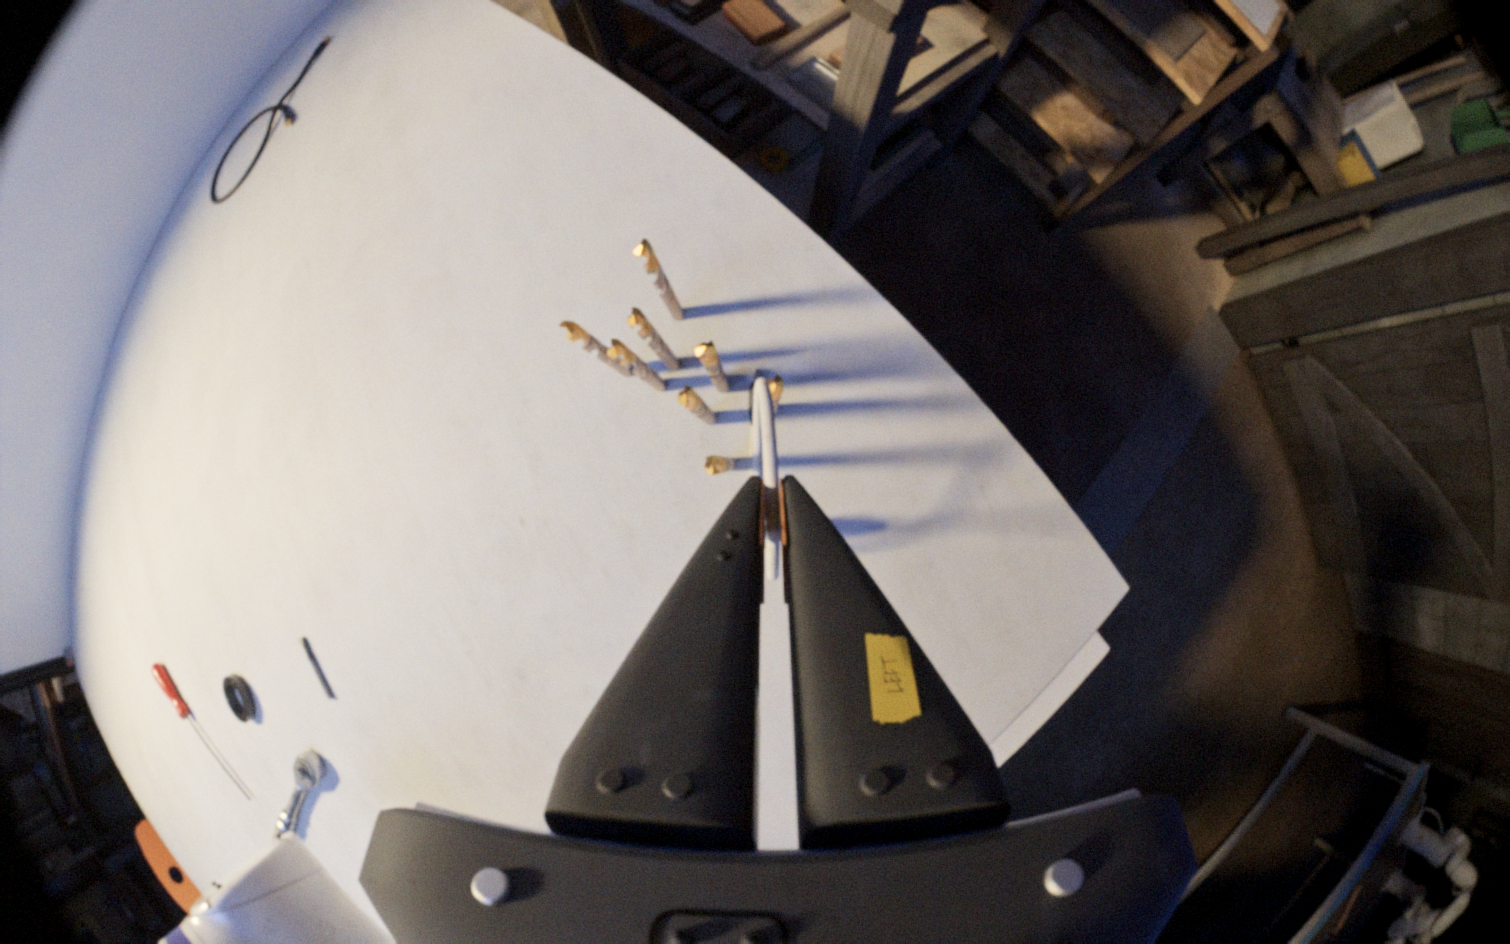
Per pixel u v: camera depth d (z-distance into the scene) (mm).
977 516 386
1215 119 975
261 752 380
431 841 54
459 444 380
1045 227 1157
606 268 379
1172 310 1182
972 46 668
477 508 381
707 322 381
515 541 382
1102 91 690
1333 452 948
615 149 378
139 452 370
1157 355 1183
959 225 1169
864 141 635
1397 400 633
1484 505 347
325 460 377
